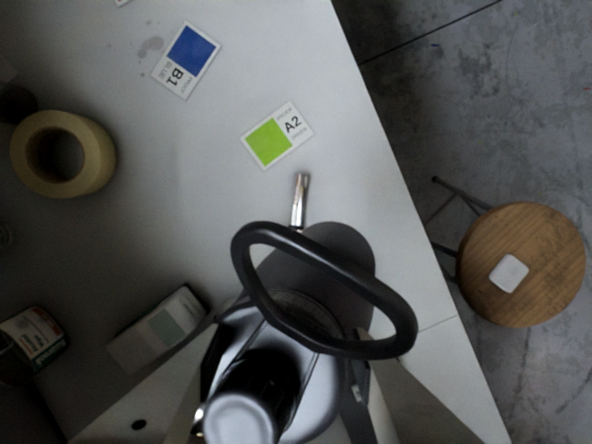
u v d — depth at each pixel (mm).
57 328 584
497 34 1451
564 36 1462
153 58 559
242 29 559
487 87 1474
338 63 571
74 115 526
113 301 602
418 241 611
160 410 104
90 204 581
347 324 184
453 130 1489
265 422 133
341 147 587
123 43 554
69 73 556
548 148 1515
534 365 1631
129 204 584
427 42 1443
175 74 560
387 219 604
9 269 588
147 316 541
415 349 634
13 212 578
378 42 1435
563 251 918
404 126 1479
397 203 601
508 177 1522
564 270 925
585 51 1473
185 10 552
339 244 261
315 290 184
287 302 159
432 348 635
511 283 906
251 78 568
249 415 135
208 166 582
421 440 98
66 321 603
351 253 258
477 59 1459
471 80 1468
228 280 605
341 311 185
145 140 573
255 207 593
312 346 130
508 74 1471
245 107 573
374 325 626
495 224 903
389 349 108
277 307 131
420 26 1435
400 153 1492
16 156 522
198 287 605
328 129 582
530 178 1527
